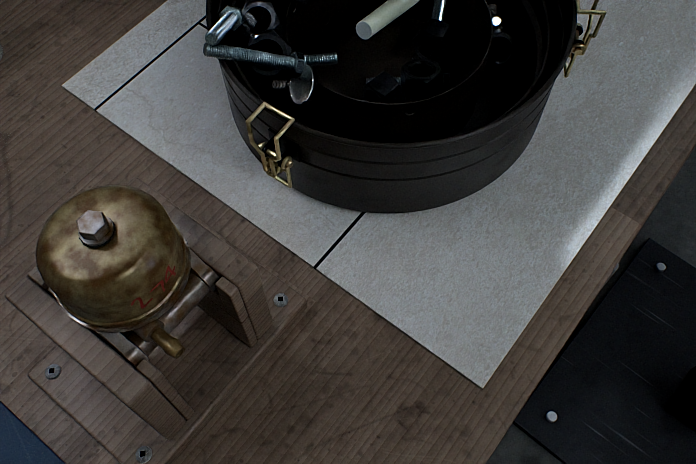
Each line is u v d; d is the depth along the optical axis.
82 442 0.353
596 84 0.457
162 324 0.284
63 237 0.263
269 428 0.355
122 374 0.284
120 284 0.257
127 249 0.260
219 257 0.309
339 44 0.474
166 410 0.313
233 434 0.354
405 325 0.378
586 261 0.399
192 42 0.478
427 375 0.368
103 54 0.474
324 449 0.350
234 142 0.438
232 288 0.301
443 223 0.408
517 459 1.211
